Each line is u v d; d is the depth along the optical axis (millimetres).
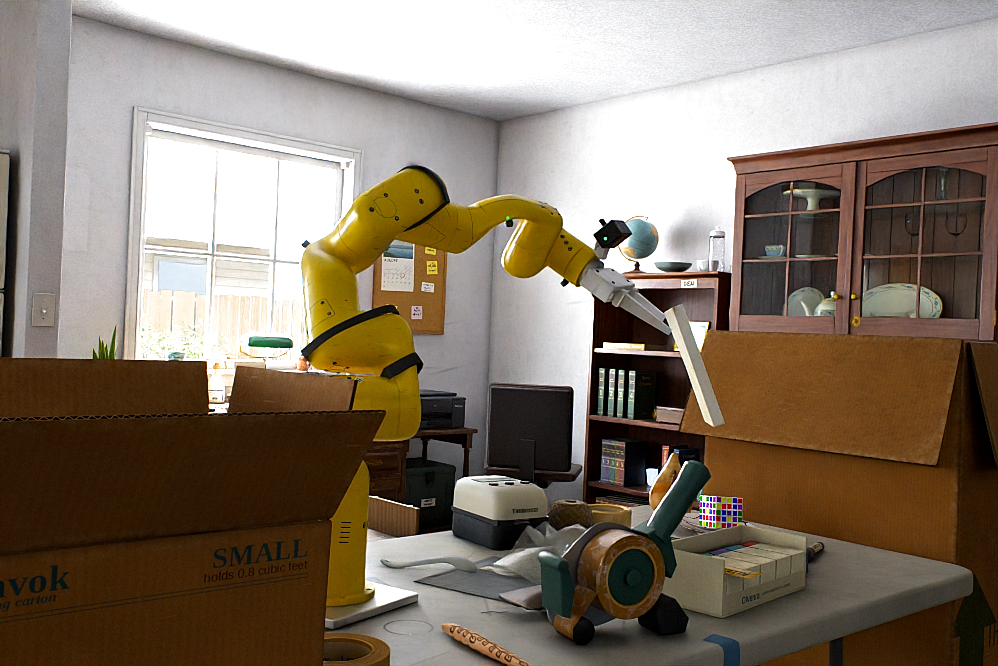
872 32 3989
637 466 4749
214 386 4569
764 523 2241
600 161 5280
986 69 3792
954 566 1836
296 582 868
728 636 1323
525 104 5455
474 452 5855
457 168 5703
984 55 3799
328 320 1409
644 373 4711
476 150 5796
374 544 1781
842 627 1485
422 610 1376
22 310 3342
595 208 5295
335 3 3915
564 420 4749
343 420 804
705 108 4771
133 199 4422
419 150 5514
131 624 775
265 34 4379
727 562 1491
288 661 865
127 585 772
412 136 5478
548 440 4771
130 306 4432
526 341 5668
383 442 4678
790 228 4001
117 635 769
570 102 5363
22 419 644
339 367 1417
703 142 4772
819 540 2015
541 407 4765
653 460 4901
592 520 1904
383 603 1357
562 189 5490
